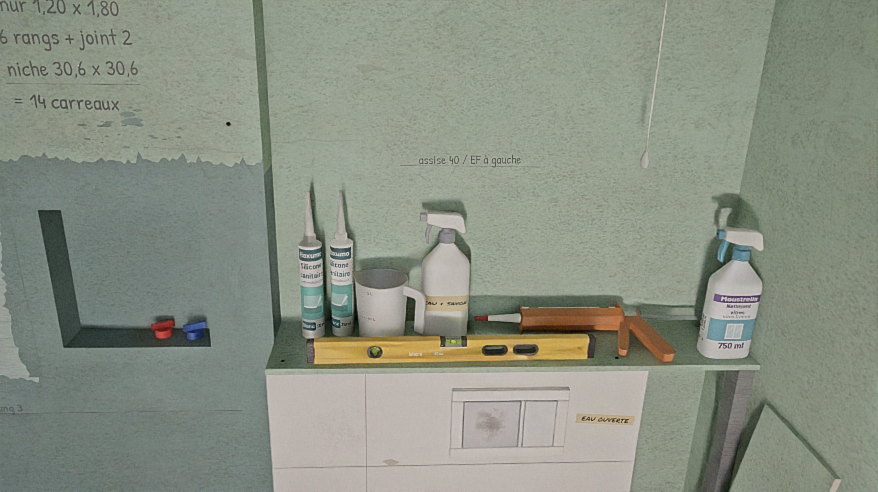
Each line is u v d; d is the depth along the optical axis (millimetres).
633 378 1405
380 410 1391
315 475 1437
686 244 1539
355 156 1417
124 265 1455
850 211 1139
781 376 1338
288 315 1535
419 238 1491
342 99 1375
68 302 1439
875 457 1079
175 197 1321
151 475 1542
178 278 1473
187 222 1431
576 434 1444
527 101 1401
